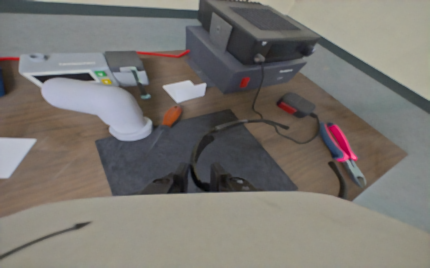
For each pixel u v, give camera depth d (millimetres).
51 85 153
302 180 242
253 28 230
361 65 340
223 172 86
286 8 400
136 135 201
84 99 149
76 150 202
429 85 276
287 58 289
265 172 233
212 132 139
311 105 315
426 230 383
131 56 257
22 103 225
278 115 318
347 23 328
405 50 280
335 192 241
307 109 305
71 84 153
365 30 310
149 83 299
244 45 235
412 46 271
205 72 341
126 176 192
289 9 407
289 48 260
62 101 156
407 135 331
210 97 310
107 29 286
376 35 301
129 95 167
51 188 174
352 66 354
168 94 292
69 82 156
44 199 167
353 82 366
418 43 265
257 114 308
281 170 240
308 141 285
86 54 242
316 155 277
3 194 163
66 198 171
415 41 266
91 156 202
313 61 419
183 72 339
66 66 219
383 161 301
